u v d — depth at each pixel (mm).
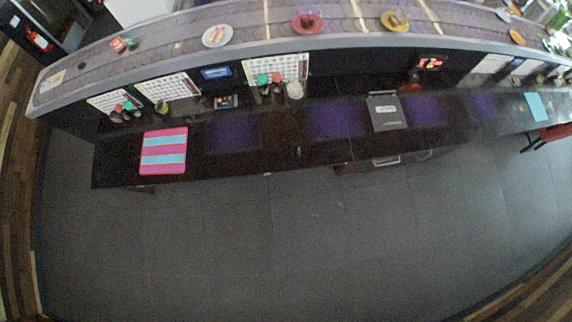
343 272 1518
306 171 1779
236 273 1522
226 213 1676
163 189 1735
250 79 1141
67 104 946
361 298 1442
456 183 1712
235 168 1057
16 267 1003
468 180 1716
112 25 2525
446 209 1642
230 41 908
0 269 775
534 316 734
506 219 1565
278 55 1003
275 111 1151
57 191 1697
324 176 1764
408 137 1096
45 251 1448
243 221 1656
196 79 1070
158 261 1531
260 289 1482
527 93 1203
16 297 832
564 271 922
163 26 972
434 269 1482
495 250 1478
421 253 1536
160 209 1678
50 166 1796
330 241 1600
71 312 1247
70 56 966
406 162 1567
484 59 1094
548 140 1402
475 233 1553
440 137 1094
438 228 1594
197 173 1049
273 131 1115
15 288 873
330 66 1137
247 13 963
